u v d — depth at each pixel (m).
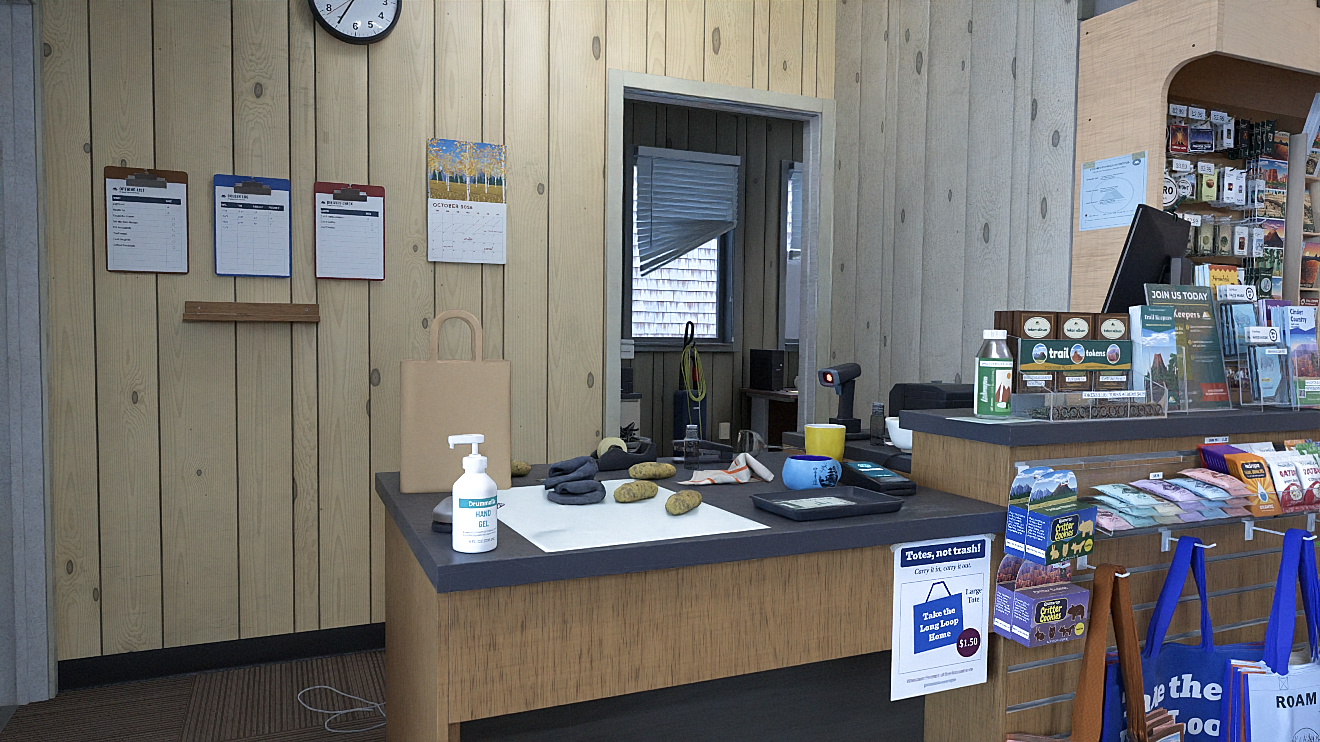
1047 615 1.507
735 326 6.290
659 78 3.357
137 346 2.715
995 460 1.597
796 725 1.653
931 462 1.754
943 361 3.108
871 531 1.420
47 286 2.596
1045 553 1.466
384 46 2.962
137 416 2.725
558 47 3.206
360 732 2.435
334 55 2.901
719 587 1.341
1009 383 1.615
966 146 2.994
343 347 2.959
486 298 3.147
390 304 3.014
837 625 1.434
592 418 3.334
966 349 3.003
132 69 2.672
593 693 1.266
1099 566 1.602
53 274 2.617
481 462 1.213
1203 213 2.790
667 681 1.313
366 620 3.035
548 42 3.192
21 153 2.525
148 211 2.695
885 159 3.393
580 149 3.260
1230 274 2.009
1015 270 2.801
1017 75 2.786
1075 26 2.582
